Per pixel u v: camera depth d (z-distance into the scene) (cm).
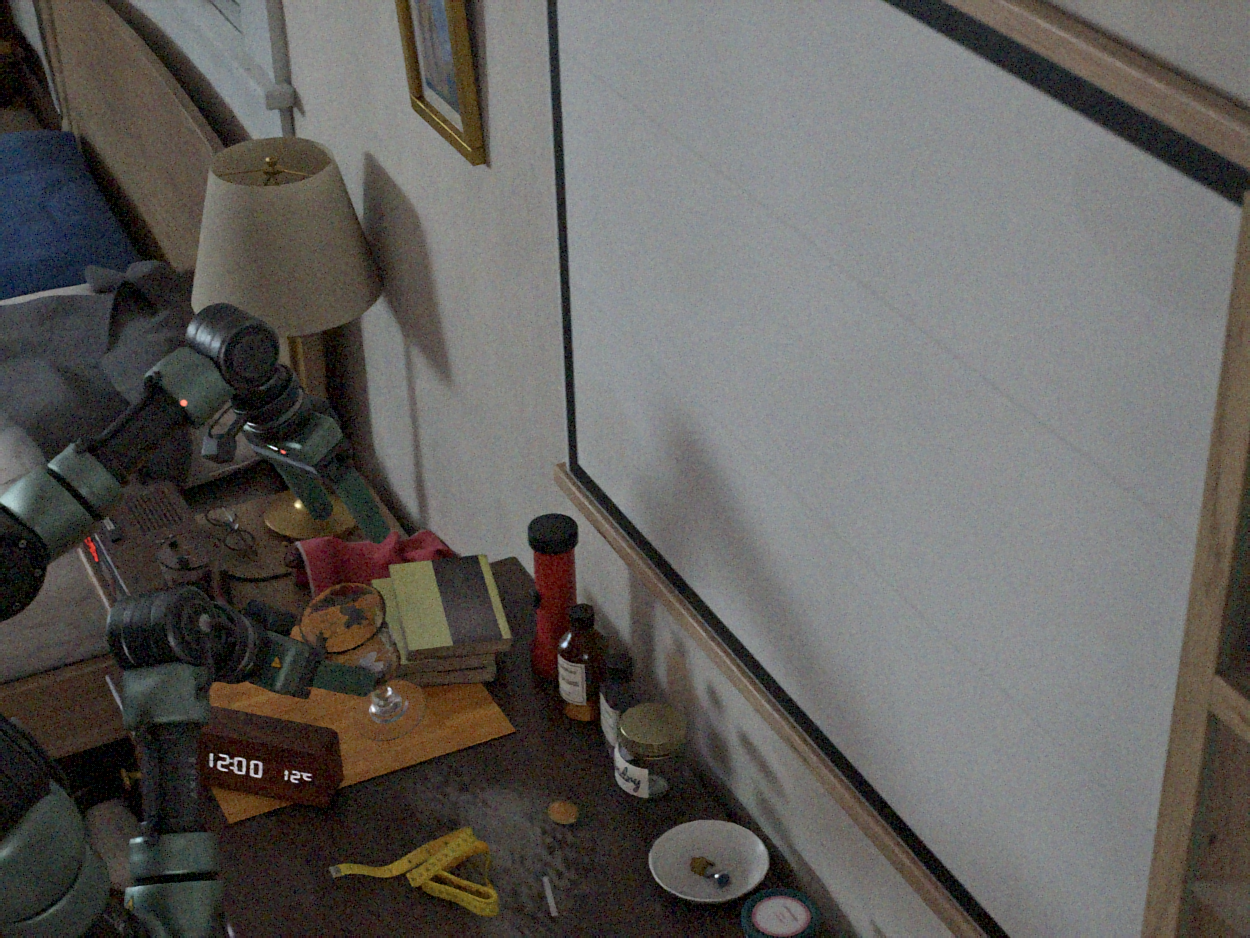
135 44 346.0
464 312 252.8
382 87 258.5
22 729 154.9
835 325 167.4
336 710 227.5
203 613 184.1
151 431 204.3
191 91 348.1
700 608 207.0
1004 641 156.6
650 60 185.0
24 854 151.7
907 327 157.4
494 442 255.4
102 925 163.1
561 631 228.4
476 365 254.0
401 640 231.3
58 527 199.3
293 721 214.9
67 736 312.3
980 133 142.1
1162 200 126.6
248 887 205.7
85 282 357.7
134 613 182.3
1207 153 121.7
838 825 195.4
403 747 222.2
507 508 257.5
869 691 178.8
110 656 310.6
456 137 234.6
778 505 185.3
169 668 180.9
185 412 205.2
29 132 400.4
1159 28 125.2
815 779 197.3
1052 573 148.3
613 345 209.5
